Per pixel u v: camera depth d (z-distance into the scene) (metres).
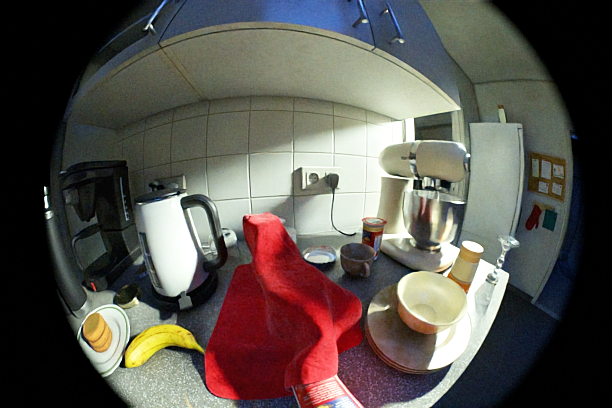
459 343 0.095
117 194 0.196
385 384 0.095
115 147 0.226
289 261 0.230
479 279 0.228
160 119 0.306
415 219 0.340
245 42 0.161
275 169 0.500
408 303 0.199
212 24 0.087
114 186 0.181
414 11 0.158
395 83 0.308
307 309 0.147
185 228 0.220
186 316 0.174
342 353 0.156
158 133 0.318
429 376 0.082
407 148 0.383
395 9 0.150
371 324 0.177
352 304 0.201
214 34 0.111
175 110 0.322
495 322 0.461
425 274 0.213
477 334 0.102
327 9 0.130
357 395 0.087
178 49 0.102
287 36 0.165
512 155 0.509
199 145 0.395
